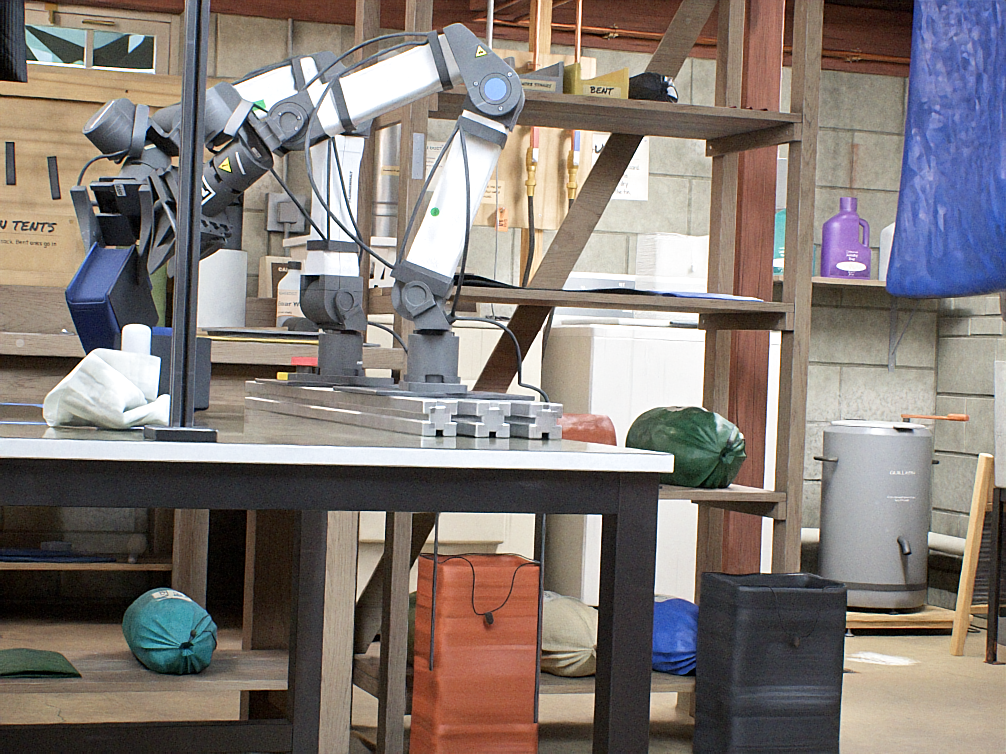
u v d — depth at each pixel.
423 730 4.074
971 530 6.077
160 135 2.772
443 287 2.541
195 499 1.975
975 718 5.033
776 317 4.506
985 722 4.981
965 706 5.211
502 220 6.238
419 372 2.550
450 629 3.997
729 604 4.221
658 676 4.483
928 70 3.523
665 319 6.750
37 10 6.514
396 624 4.194
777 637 4.230
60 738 3.207
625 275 6.753
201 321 4.351
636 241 7.071
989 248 3.228
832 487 6.605
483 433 2.356
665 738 4.593
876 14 7.348
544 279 4.760
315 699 3.339
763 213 4.964
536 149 6.218
